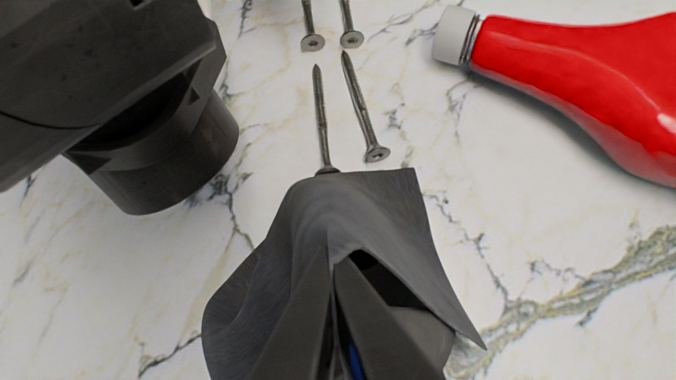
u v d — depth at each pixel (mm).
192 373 231
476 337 199
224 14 296
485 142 256
